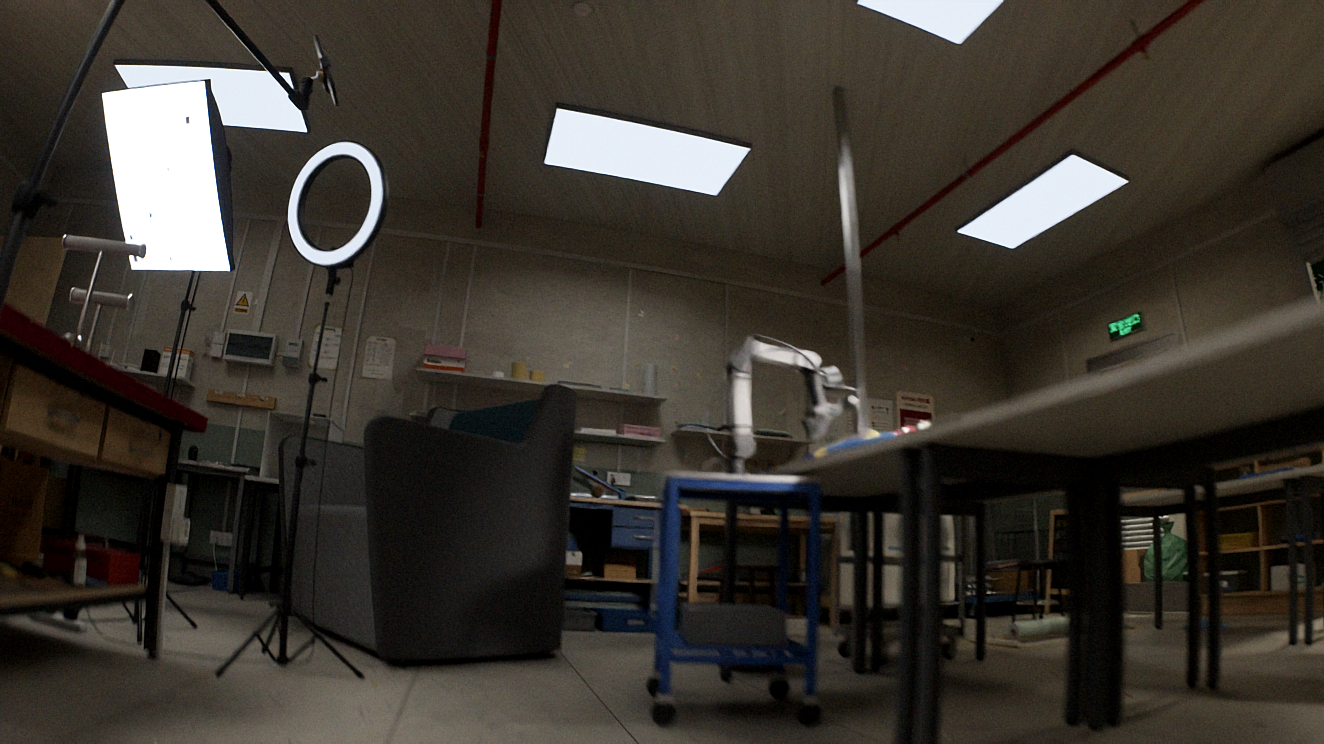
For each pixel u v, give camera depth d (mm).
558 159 4076
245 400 3959
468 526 2389
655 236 5126
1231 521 3386
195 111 1828
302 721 1315
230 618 2504
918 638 1362
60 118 599
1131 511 3154
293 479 2769
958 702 1866
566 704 1843
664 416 4798
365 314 4358
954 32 2732
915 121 3490
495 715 1638
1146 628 3147
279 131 3750
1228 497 2754
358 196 4531
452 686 1929
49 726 827
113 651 1489
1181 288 3979
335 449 2957
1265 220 3256
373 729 1358
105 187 3954
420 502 2243
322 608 2504
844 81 3236
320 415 3644
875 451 1540
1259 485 2295
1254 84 2537
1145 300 4312
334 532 2439
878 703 1924
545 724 1599
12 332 830
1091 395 946
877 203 4420
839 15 2780
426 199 4660
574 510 4401
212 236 2060
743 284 5221
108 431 1330
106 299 1348
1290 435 997
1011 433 1264
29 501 1424
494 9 2644
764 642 1773
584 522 4457
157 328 3894
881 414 5317
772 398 5077
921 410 5461
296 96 1141
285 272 4255
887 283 5676
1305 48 2143
